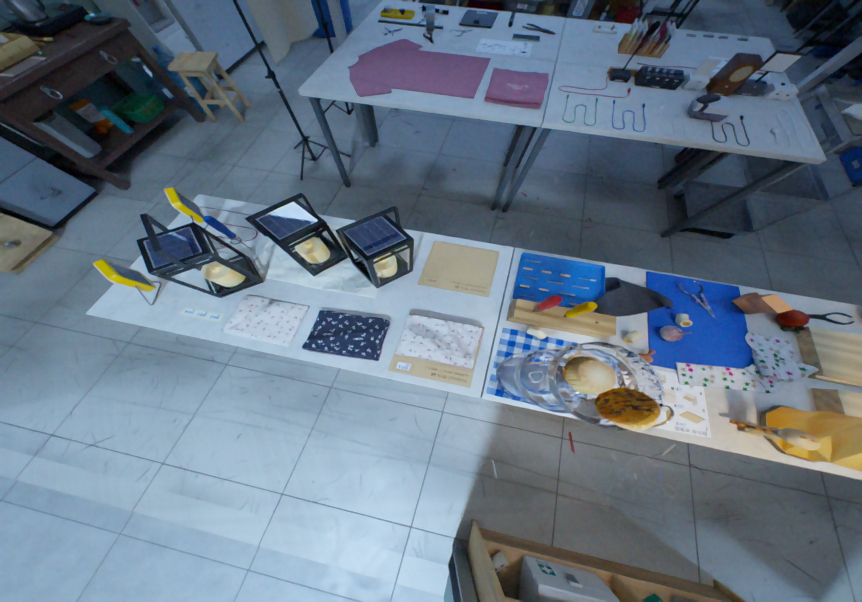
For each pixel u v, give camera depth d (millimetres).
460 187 2038
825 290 1685
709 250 1809
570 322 725
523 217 1917
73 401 1362
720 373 729
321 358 743
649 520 1177
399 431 1318
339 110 2441
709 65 1263
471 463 1263
